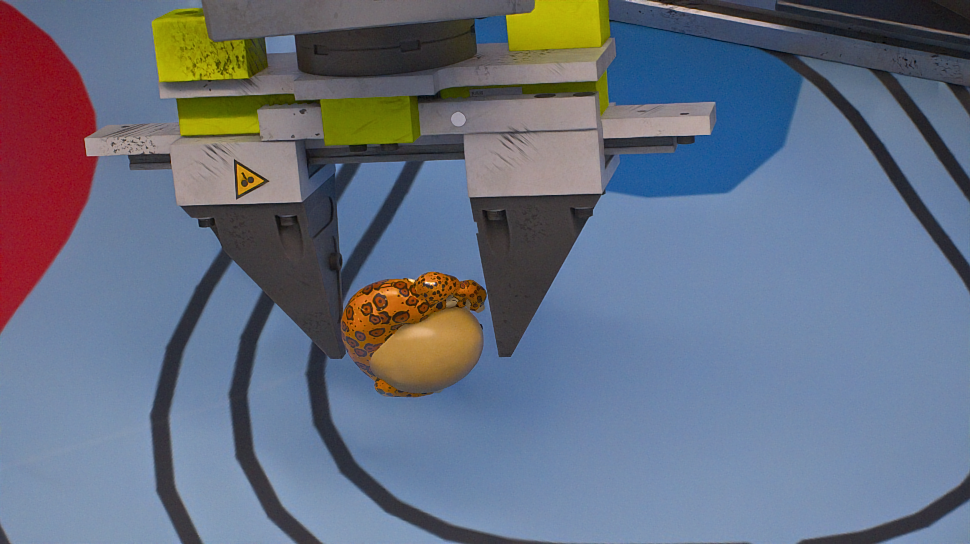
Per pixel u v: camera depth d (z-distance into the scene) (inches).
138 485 30.34
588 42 24.37
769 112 35.77
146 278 33.11
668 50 36.86
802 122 35.61
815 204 34.27
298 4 21.15
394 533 29.78
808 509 30.08
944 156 35.05
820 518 29.97
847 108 35.85
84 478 30.43
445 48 23.91
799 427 31.10
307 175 24.97
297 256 25.39
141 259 33.39
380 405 31.37
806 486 30.36
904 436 30.99
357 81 23.66
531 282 24.99
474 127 23.95
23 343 32.18
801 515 30.01
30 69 36.47
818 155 35.06
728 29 36.70
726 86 36.22
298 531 29.79
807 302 32.80
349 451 30.78
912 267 33.32
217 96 24.54
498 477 30.46
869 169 34.83
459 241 33.68
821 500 30.19
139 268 33.26
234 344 32.18
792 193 34.45
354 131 23.85
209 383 31.65
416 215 34.08
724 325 32.47
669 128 23.91
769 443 30.90
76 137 35.31
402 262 33.37
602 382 31.68
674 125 23.88
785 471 30.55
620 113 24.29
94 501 30.14
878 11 34.84
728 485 30.37
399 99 23.62
